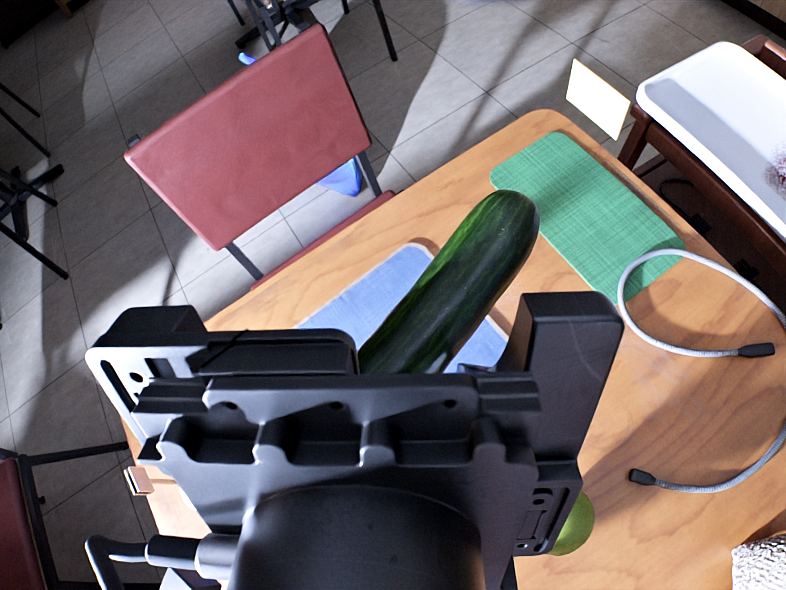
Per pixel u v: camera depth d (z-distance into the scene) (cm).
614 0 166.6
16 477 91.8
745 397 40.8
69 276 172.4
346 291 55.4
